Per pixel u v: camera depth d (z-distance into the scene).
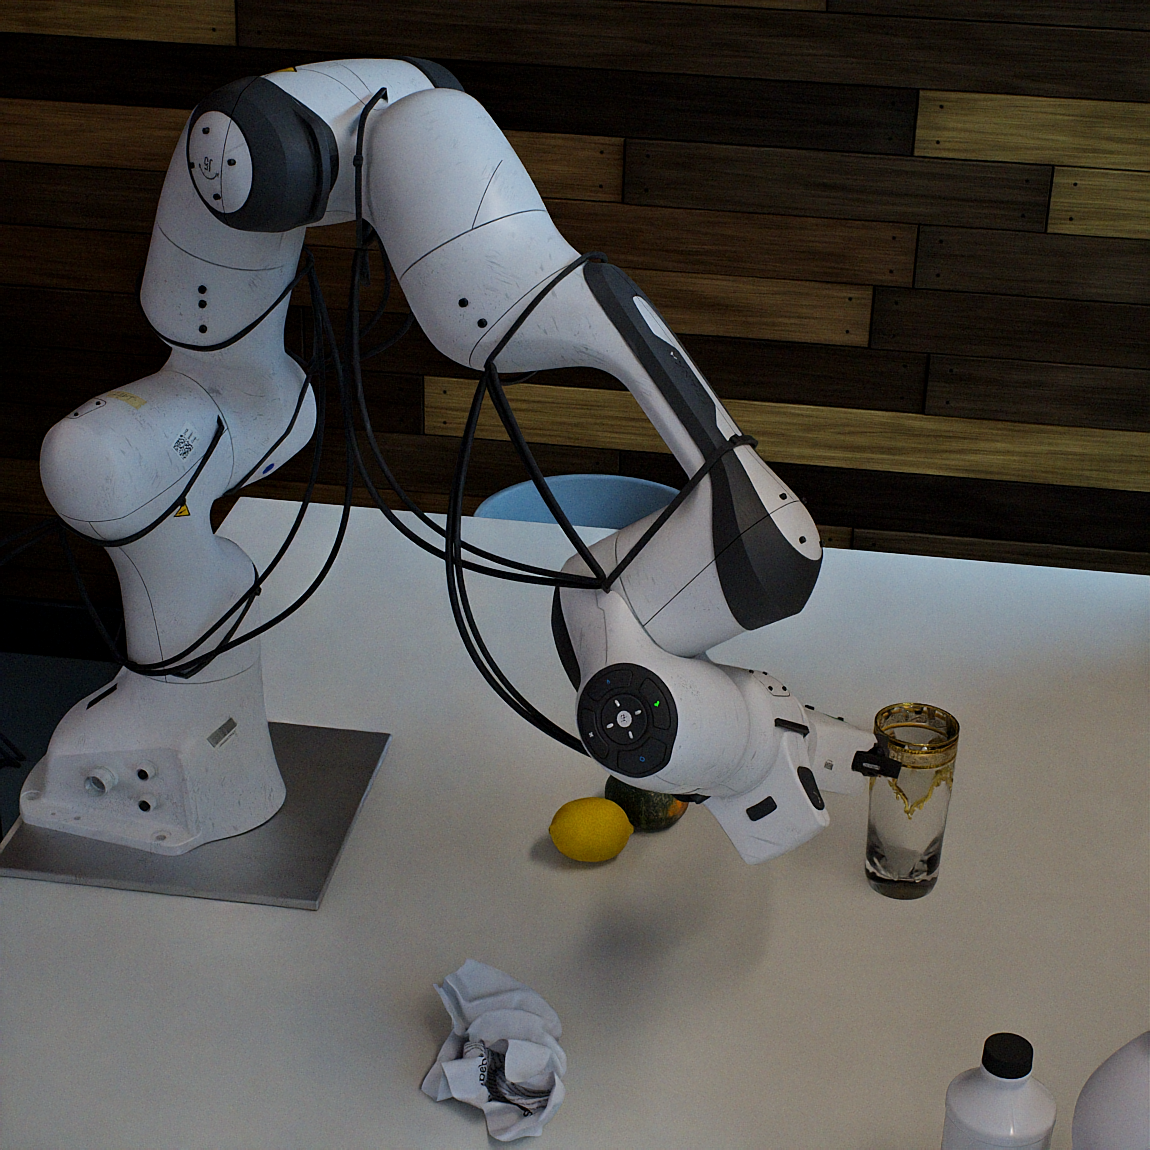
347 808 1.940
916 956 1.785
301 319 3.571
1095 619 2.319
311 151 1.490
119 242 3.561
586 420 3.582
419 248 1.469
